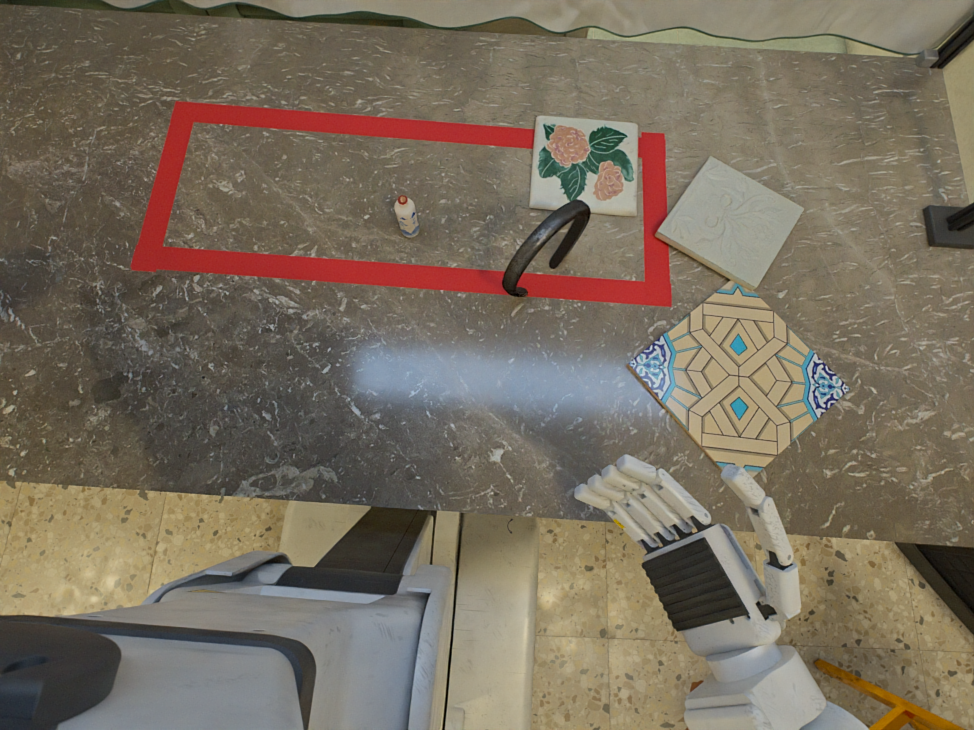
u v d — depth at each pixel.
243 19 0.778
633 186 0.693
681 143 0.726
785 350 0.639
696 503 0.393
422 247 0.681
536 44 0.769
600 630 1.273
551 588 1.297
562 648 1.262
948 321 0.659
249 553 0.498
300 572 0.492
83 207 0.693
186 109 0.735
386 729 0.315
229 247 0.679
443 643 0.414
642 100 0.744
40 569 1.300
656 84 0.752
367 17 0.855
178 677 0.137
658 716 1.226
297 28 0.774
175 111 0.734
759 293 0.668
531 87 0.749
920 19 0.718
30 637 0.128
